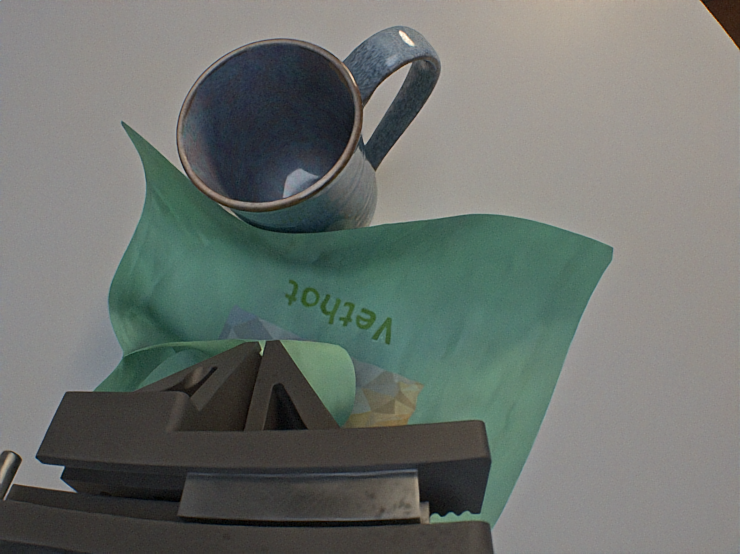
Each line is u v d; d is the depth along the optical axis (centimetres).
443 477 7.2
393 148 29.8
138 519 6.2
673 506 26.3
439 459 6.8
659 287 28.2
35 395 28.1
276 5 31.5
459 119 29.9
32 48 32.0
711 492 26.3
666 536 26.0
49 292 29.1
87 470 8.0
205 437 7.4
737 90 30.1
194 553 5.8
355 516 6.4
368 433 7.2
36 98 31.3
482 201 29.2
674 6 31.1
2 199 30.2
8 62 31.9
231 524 6.6
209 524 6.2
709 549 25.7
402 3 31.3
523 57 30.5
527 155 29.5
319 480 6.9
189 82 30.8
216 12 31.6
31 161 30.5
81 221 29.7
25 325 28.8
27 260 29.4
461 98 30.1
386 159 29.7
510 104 30.0
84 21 32.1
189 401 8.3
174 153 30.1
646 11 31.0
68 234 29.6
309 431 7.3
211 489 6.9
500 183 29.3
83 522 6.1
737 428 26.8
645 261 28.5
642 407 27.3
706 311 27.9
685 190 29.0
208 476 7.0
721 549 25.7
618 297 28.2
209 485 6.9
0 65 31.9
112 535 6.0
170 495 7.9
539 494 26.7
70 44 31.8
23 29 32.4
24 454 27.6
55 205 29.9
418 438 7.1
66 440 7.4
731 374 27.3
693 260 28.4
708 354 27.6
